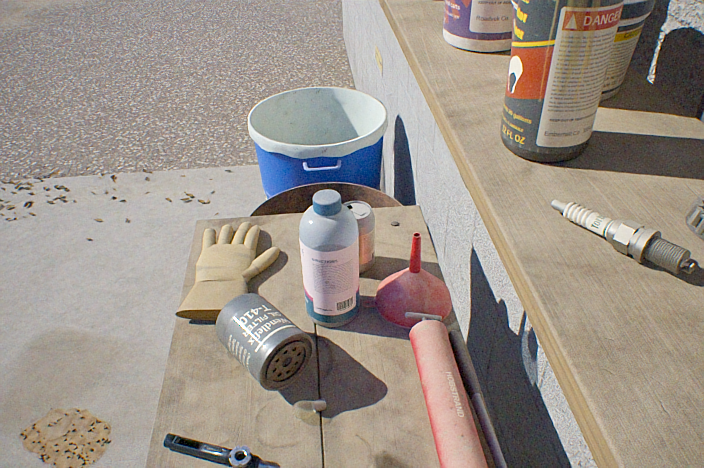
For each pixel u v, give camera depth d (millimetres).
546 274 304
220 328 833
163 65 4268
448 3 569
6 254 2461
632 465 216
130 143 3283
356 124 2205
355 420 782
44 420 1782
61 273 2354
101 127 3456
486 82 513
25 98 3831
